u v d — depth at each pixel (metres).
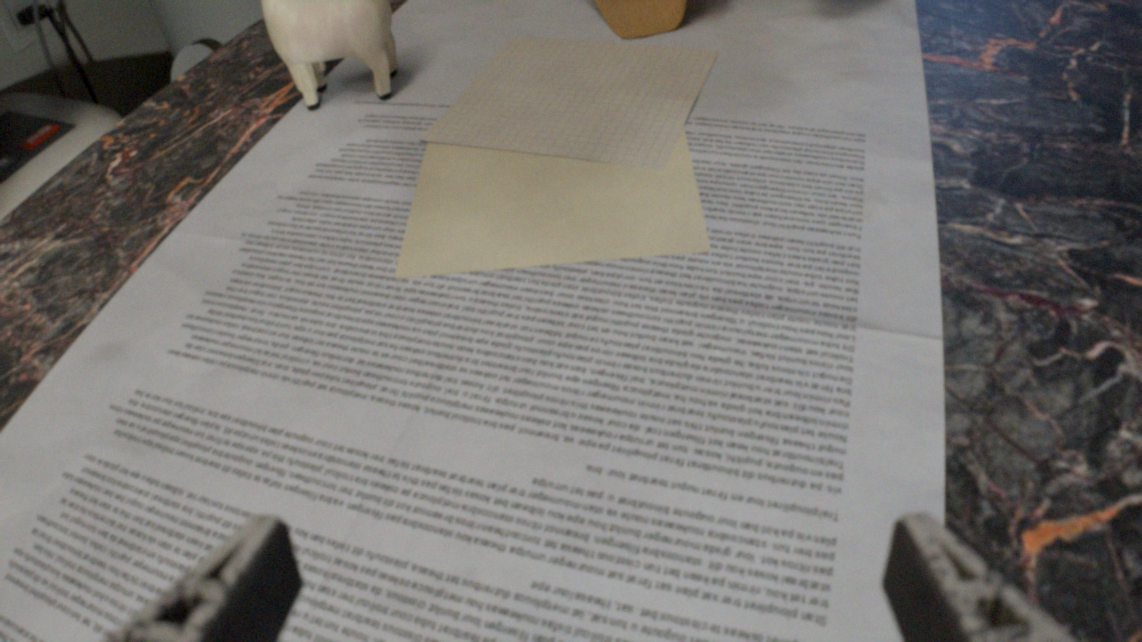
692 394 0.234
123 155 0.390
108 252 0.325
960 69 0.358
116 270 0.314
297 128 0.381
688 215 0.294
